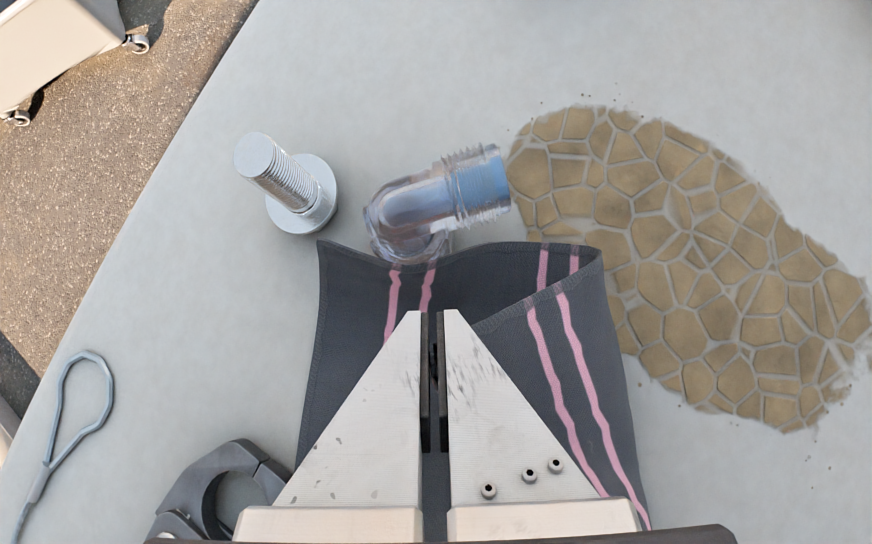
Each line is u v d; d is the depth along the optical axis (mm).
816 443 173
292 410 207
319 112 226
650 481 181
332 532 79
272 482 190
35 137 1258
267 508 83
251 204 224
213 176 230
